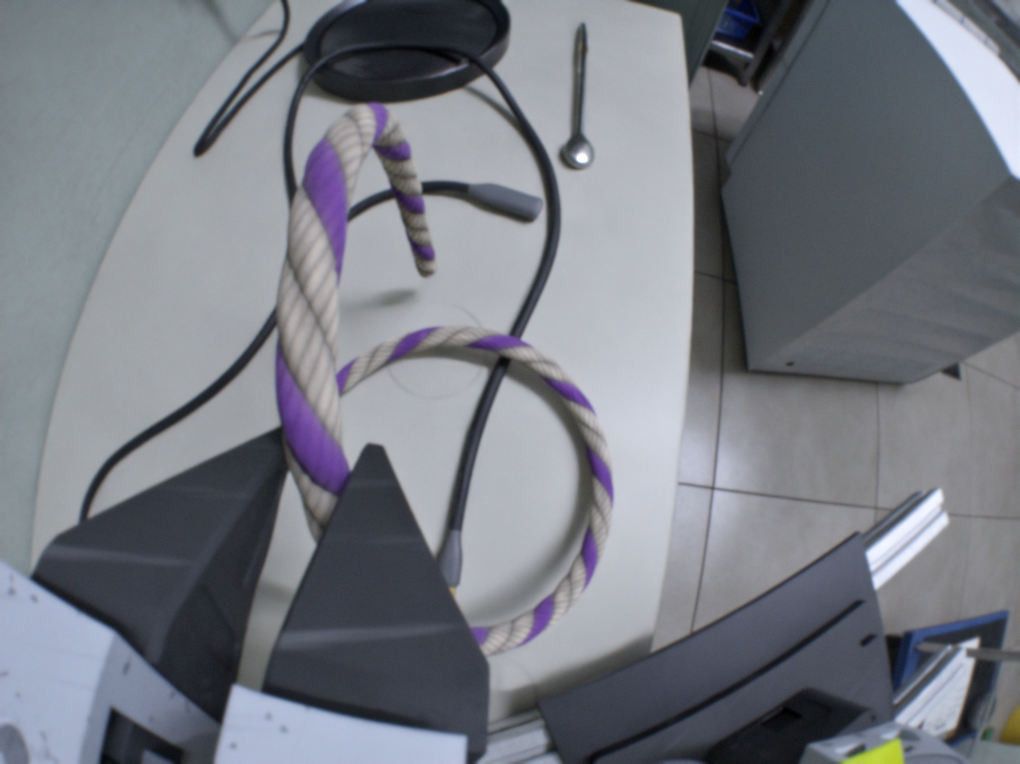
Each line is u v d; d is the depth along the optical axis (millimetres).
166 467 256
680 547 1004
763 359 1032
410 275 299
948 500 1069
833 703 171
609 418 283
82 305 282
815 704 181
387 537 73
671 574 988
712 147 1314
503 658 244
